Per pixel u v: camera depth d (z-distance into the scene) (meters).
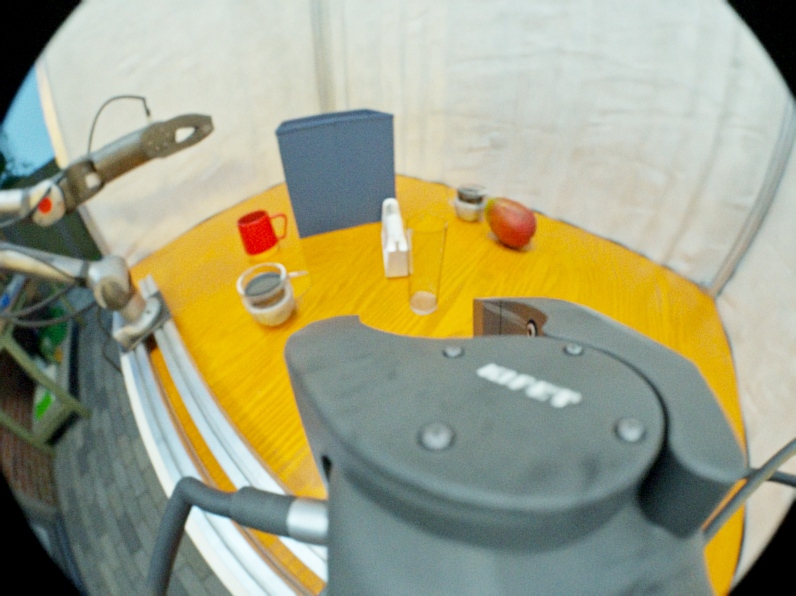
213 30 0.458
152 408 0.271
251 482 0.226
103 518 0.527
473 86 0.633
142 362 0.319
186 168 0.662
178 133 0.580
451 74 0.647
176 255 0.635
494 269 0.544
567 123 0.549
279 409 0.327
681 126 0.351
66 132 0.262
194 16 0.378
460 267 0.550
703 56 0.200
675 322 0.416
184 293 0.507
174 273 0.568
